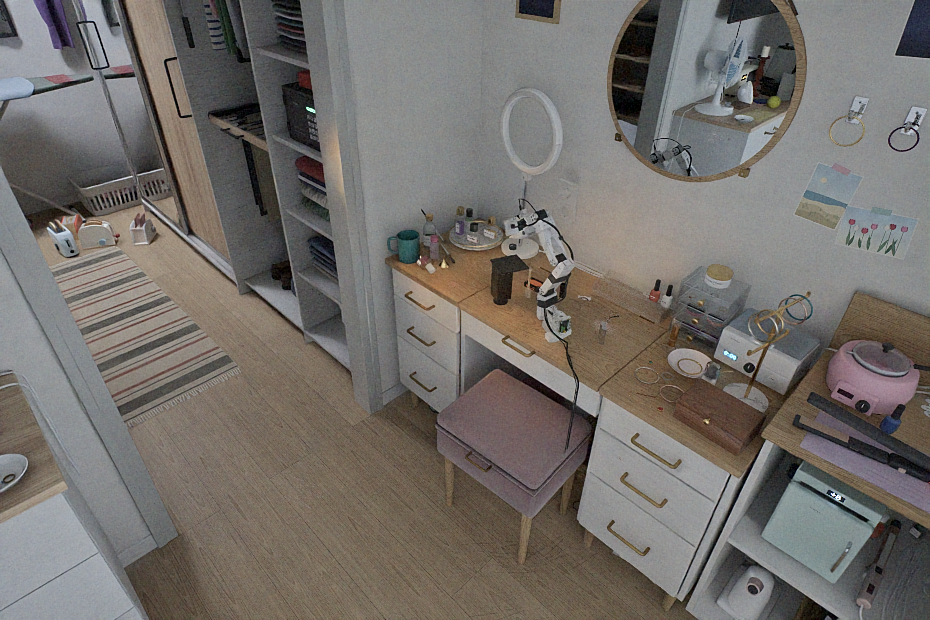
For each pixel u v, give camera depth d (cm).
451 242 210.0
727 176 153.4
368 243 200.9
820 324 152.9
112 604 131.7
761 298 162.0
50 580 117.9
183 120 285.6
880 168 129.2
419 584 181.7
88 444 158.5
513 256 175.2
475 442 170.4
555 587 181.4
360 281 204.9
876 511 124.0
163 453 224.2
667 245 177.3
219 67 258.1
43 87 336.8
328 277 254.9
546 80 185.5
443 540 194.5
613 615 174.3
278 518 200.9
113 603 131.8
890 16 117.5
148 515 181.7
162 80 284.6
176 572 184.2
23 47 357.4
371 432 234.4
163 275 332.7
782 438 121.8
